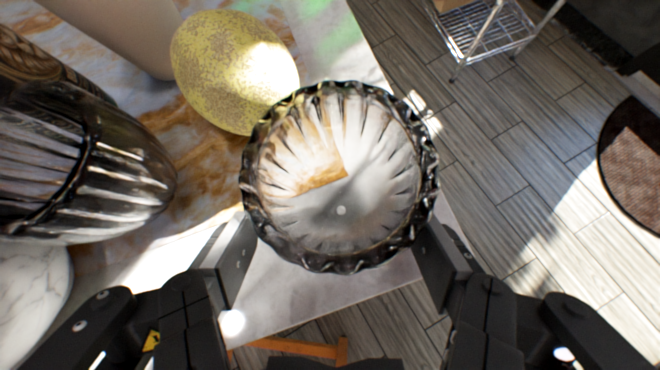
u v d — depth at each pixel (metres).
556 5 0.922
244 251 0.099
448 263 0.079
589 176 1.028
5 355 0.123
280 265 0.169
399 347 0.942
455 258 0.081
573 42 1.187
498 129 1.116
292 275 0.166
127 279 0.177
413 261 0.161
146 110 0.212
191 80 0.139
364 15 1.351
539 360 0.067
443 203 0.168
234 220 0.102
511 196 1.041
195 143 0.199
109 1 0.140
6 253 0.123
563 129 1.087
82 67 0.231
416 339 0.943
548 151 1.070
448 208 0.167
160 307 0.064
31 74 0.148
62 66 0.169
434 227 0.097
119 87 0.221
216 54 0.131
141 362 0.071
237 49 0.131
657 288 0.907
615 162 1.023
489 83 1.177
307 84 0.202
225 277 0.083
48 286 0.140
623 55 1.070
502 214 1.026
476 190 1.059
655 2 0.920
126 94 0.218
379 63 1.267
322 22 0.217
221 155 0.194
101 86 0.223
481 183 1.064
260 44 0.137
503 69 1.188
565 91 1.130
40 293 0.134
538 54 1.189
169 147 0.200
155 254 0.180
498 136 1.108
